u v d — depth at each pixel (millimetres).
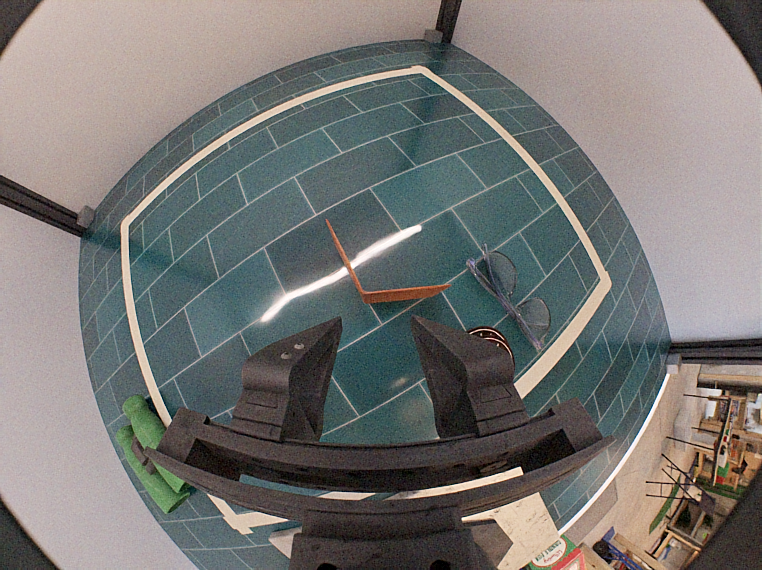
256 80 319
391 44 366
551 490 178
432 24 340
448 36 367
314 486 58
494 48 313
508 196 266
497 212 259
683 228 160
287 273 233
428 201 257
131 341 200
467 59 367
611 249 264
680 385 985
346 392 211
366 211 251
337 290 231
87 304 201
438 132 285
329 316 226
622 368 220
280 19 213
